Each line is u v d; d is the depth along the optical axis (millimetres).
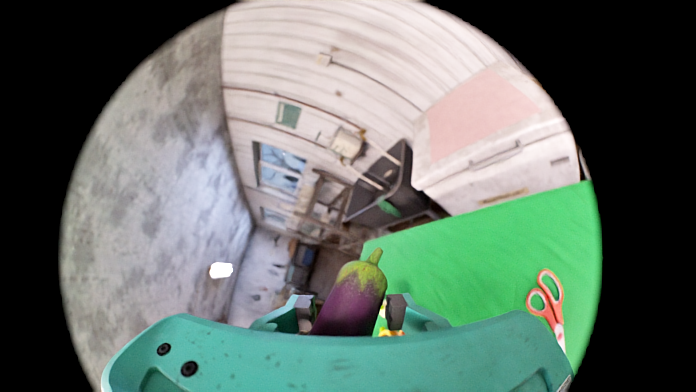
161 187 688
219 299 3270
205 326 58
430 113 543
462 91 311
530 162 180
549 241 104
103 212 224
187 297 1614
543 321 89
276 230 4966
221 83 567
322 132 1120
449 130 416
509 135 176
